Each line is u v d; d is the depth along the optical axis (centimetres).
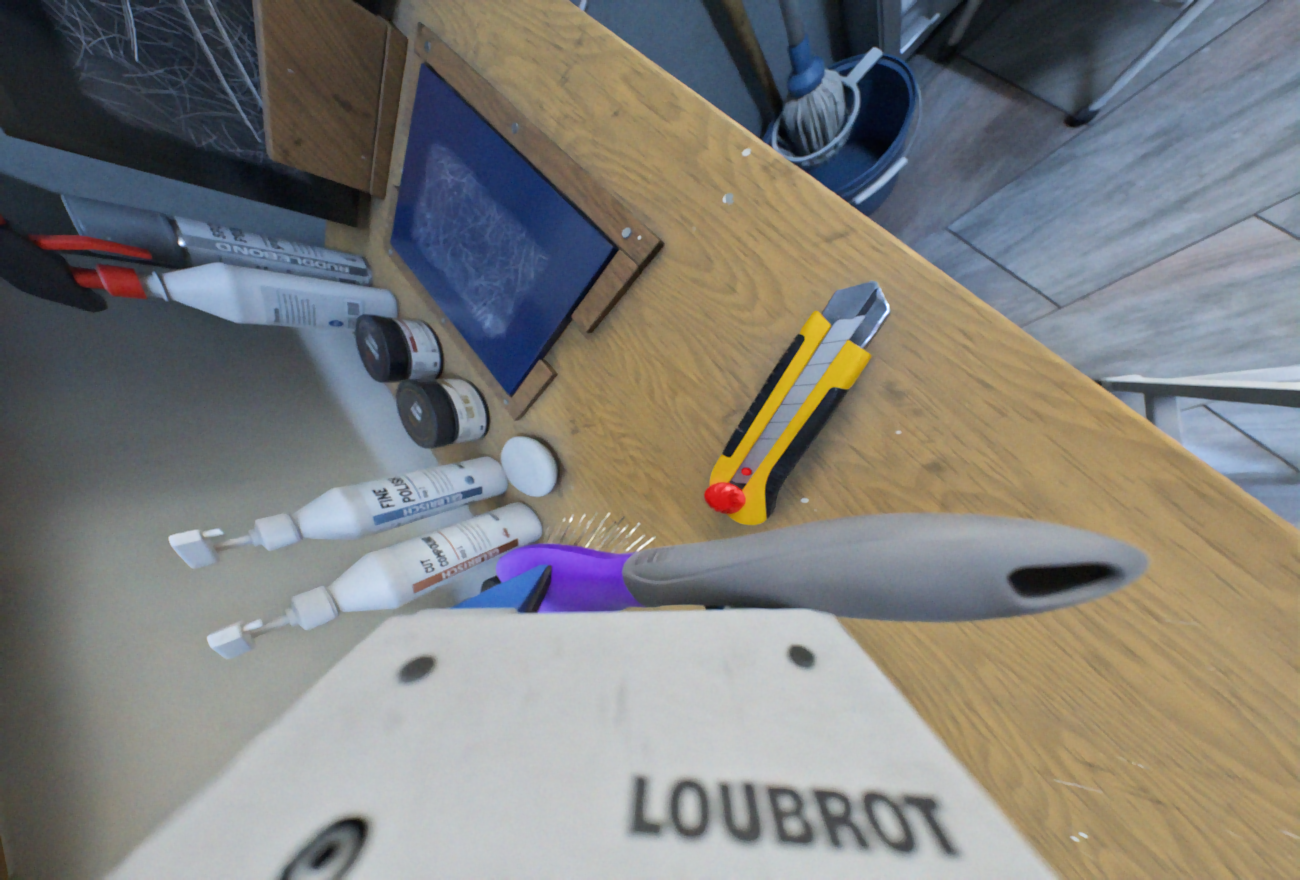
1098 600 13.2
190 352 40.8
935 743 5.6
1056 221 66.1
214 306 32.6
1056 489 13.0
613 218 20.4
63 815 20.5
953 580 7.0
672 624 8.2
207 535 21.2
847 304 14.1
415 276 36.8
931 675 17.5
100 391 34.0
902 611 7.7
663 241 19.7
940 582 7.1
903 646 18.0
